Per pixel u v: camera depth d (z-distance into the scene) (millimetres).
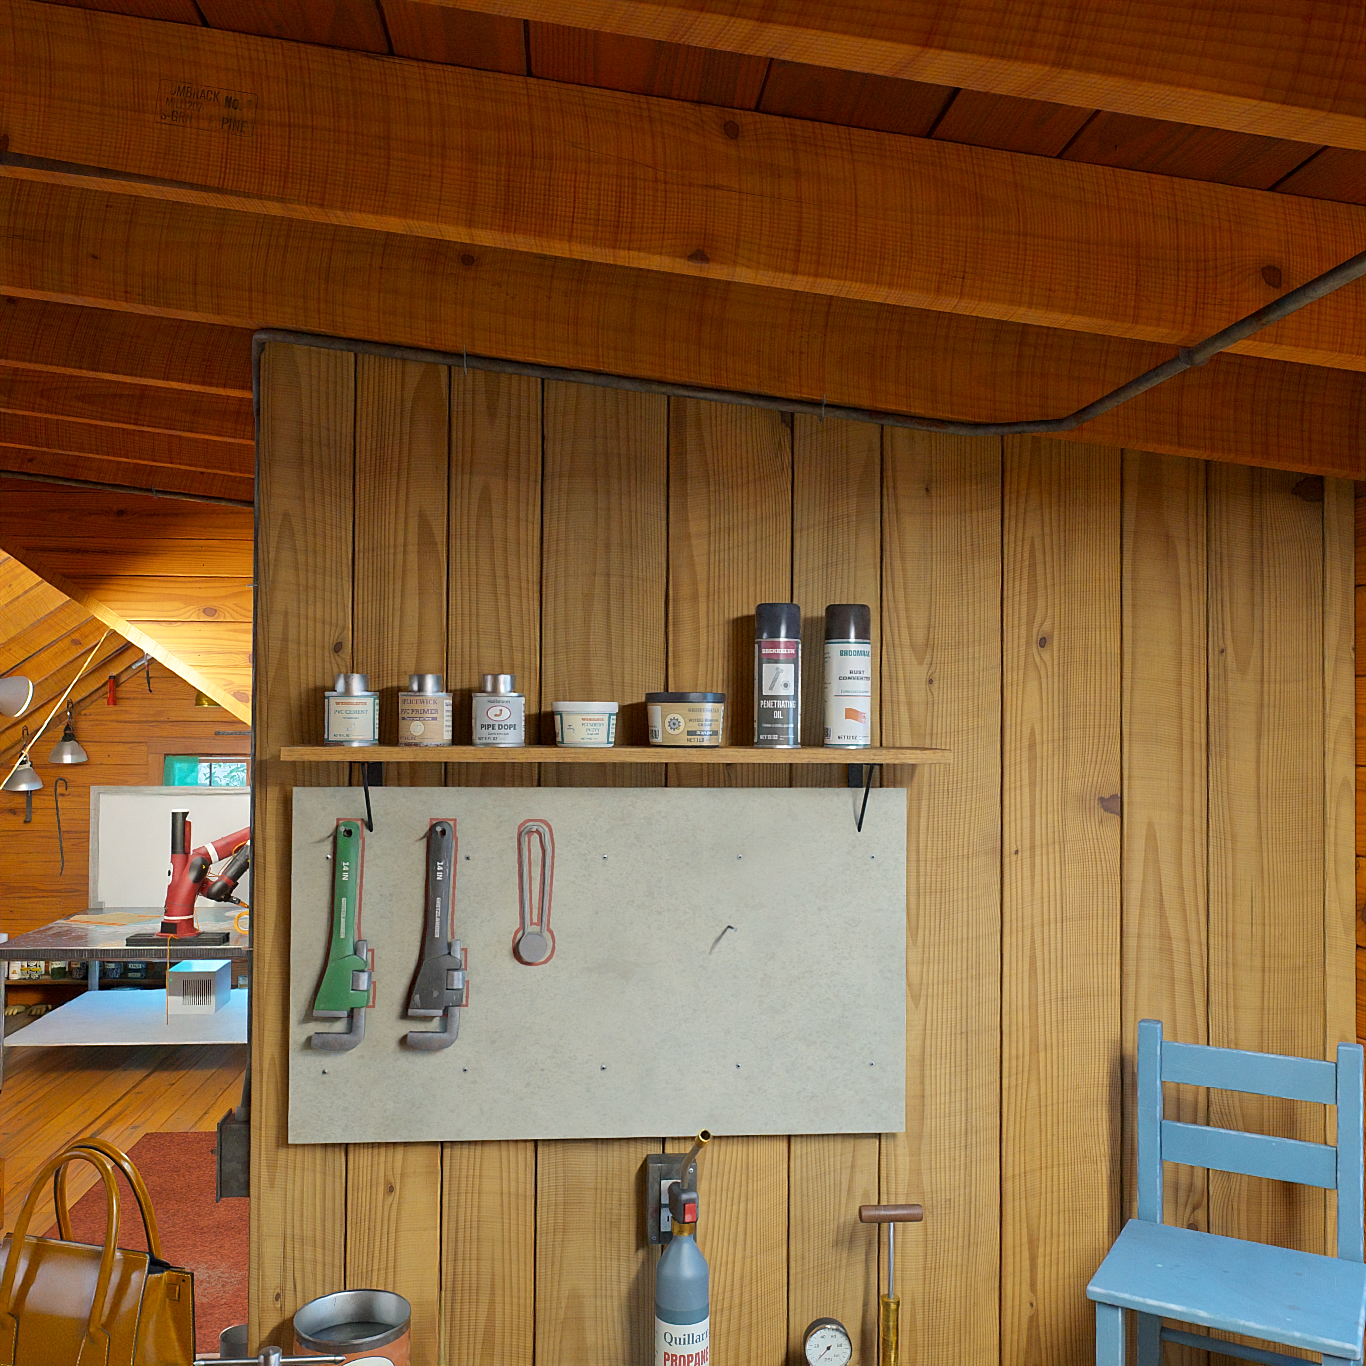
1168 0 903
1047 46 895
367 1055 1837
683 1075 1872
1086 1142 1952
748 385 1820
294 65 1316
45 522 3967
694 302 1816
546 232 1333
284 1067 1860
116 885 7535
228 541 4010
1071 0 897
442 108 1327
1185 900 1971
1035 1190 1944
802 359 1827
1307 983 1984
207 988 6923
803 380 1826
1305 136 946
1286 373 1883
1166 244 1386
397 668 1883
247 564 4013
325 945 1835
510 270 1796
